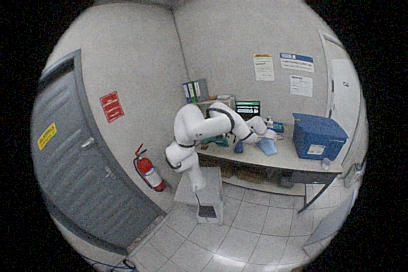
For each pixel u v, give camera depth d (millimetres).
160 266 446
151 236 861
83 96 378
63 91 230
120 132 706
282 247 377
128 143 777
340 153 546
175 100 1200
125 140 751
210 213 942
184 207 715
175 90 1175
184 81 1280
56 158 209
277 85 814
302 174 467
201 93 1135
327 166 306
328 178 300
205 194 657
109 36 360
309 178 434
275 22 392
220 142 904
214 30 791
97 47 325
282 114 931
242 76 980
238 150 784
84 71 323
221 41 849
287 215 718
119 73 597
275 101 914
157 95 978
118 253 371
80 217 264
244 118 1100
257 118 517
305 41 316
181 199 651
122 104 689
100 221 463
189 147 494
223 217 1043
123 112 706
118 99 648
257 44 682
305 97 665
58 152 238
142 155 906
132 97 756
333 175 259
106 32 309
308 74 518
